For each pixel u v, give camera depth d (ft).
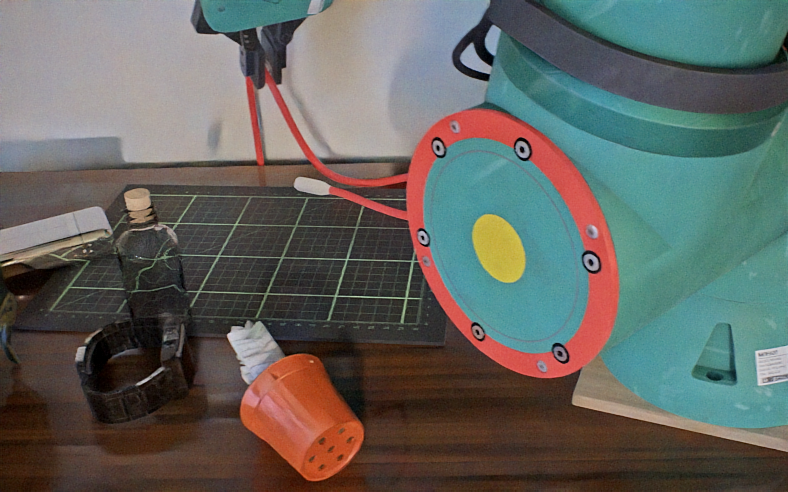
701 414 1.588
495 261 1.194
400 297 2.019
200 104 2.730
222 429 1.663
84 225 2.197
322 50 2.637
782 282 1.483
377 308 1.983
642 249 1.064
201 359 1.855
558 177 1.047
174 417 1.697
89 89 2.712
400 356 1.842
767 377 1.536
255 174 2.641
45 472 1.575
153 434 1.656
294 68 2.666
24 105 2.742
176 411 1.712
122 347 1.869
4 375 1.827
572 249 1.070
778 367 1.533
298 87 2.697
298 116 2.745
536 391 1.729
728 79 0.935
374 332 1.904
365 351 1.861
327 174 2.431
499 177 1.129
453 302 1.306
